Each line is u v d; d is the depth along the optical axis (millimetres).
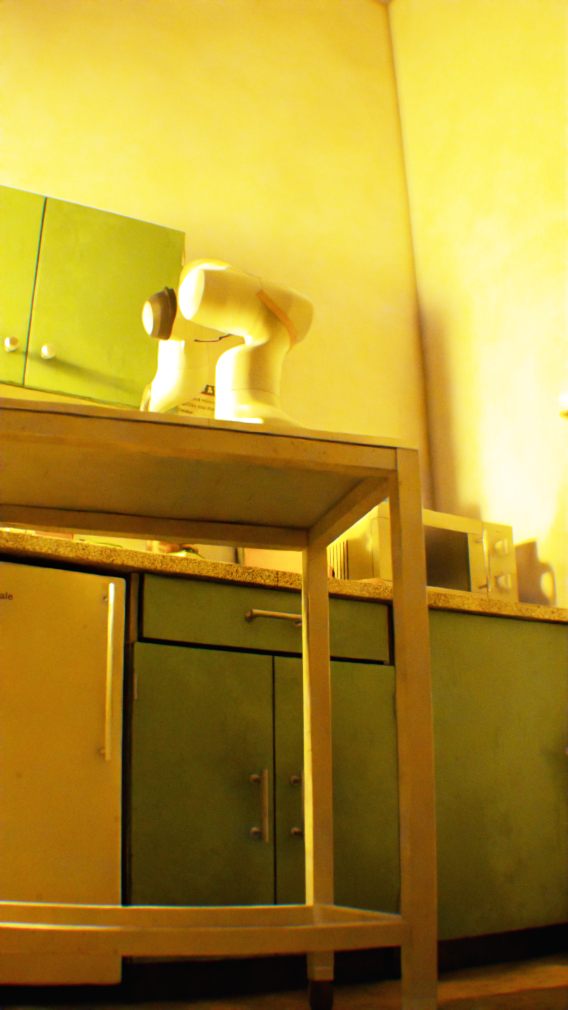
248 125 3359
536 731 2405
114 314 2511
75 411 1410
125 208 2995
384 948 2109
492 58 3298
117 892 1785
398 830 2128
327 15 3780
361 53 3802
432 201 3512
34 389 2363
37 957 1669
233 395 1701
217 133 3276
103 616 1943
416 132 3669
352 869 2043
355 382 3240
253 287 1765
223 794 1954
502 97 3222
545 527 2781
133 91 3152
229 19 3490
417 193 3604
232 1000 1789
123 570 2015
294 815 2016
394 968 2073
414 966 1288
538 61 3069
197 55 3348
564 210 2885
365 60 3799
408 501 1516
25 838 1732
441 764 2235
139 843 1837
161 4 3344
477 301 3205
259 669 2079
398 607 1476
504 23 3258
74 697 1864
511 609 2449
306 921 1680
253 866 1937
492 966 2142
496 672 2394
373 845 2085
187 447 1443
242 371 1712
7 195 2453
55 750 1814
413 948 1296
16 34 2986
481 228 3238
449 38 3555
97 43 3141
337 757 2107
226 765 1977
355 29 3838
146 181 3066
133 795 1862
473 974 2036
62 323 2429
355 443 1524
